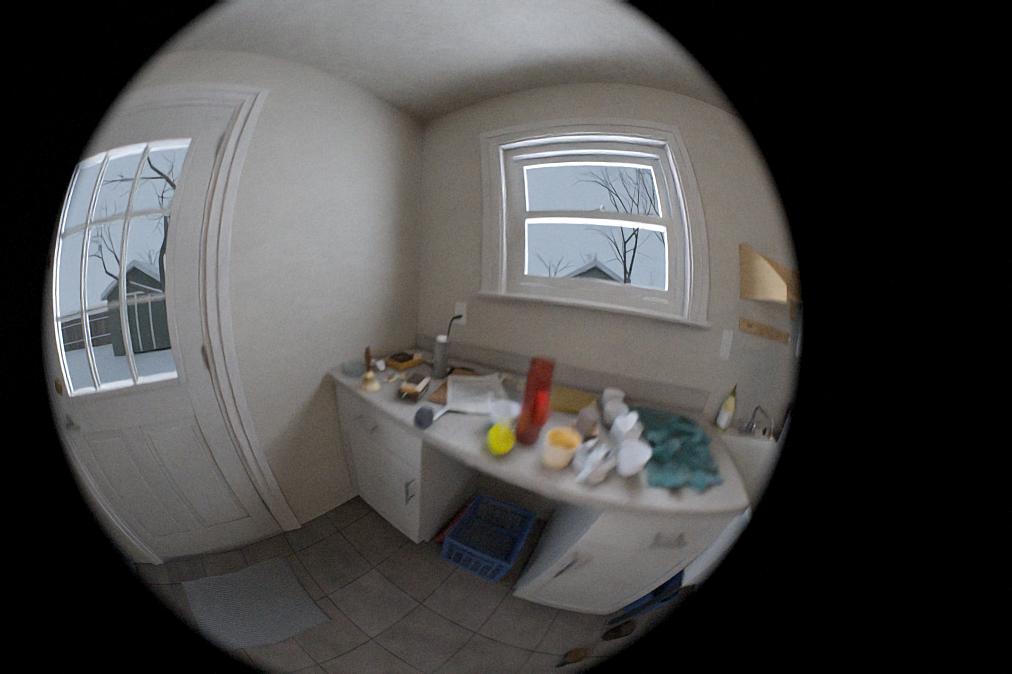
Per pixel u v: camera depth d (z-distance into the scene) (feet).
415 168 3.716
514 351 3.188
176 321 1.391
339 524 2.886
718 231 0.776
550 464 1.289
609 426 1.574
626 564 0.528
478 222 3.290
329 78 1.865
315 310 2.795
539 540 2.378
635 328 1.968
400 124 3.187
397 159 3.349
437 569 2.118
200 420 1.611
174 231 1.182
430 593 1.647
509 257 3.225
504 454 1.500
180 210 1.177
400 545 2.605
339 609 1.151
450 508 3.051
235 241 1.820
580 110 1.695
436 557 2.366
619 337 2.134
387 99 2.760
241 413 2.021
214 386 1.792
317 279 2.748
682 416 1.167
